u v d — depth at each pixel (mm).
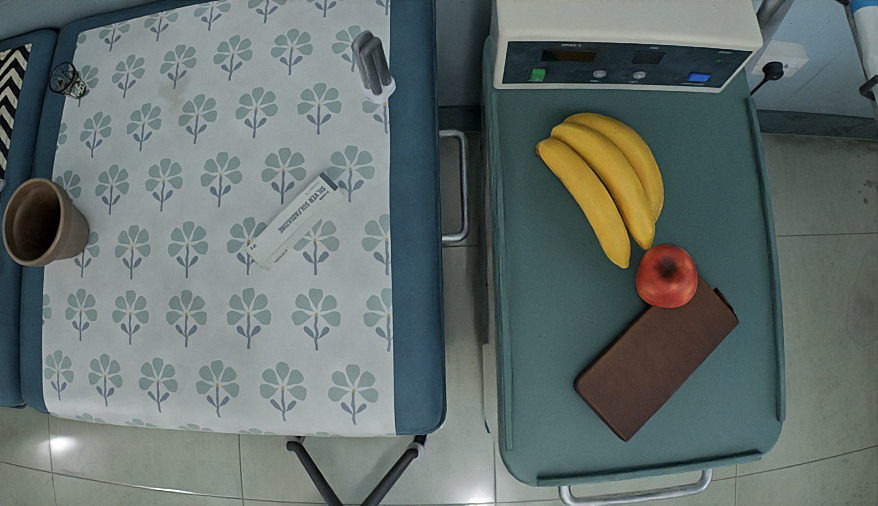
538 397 699
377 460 1359
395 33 778
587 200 652
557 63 686
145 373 704
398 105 759
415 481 1349
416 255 727
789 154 1472
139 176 750
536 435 691
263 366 705
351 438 1369
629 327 690
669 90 755
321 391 698
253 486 1349
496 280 726
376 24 780
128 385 701
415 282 721
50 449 1364
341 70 769
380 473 1353
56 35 829
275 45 778
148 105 768
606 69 699
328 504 1225
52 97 778
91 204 745
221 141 755
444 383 739
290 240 705
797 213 1443
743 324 708
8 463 1354
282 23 784
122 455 1362
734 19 621
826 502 1303
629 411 669
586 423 693
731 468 1333
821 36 963
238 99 765
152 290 723
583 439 689
